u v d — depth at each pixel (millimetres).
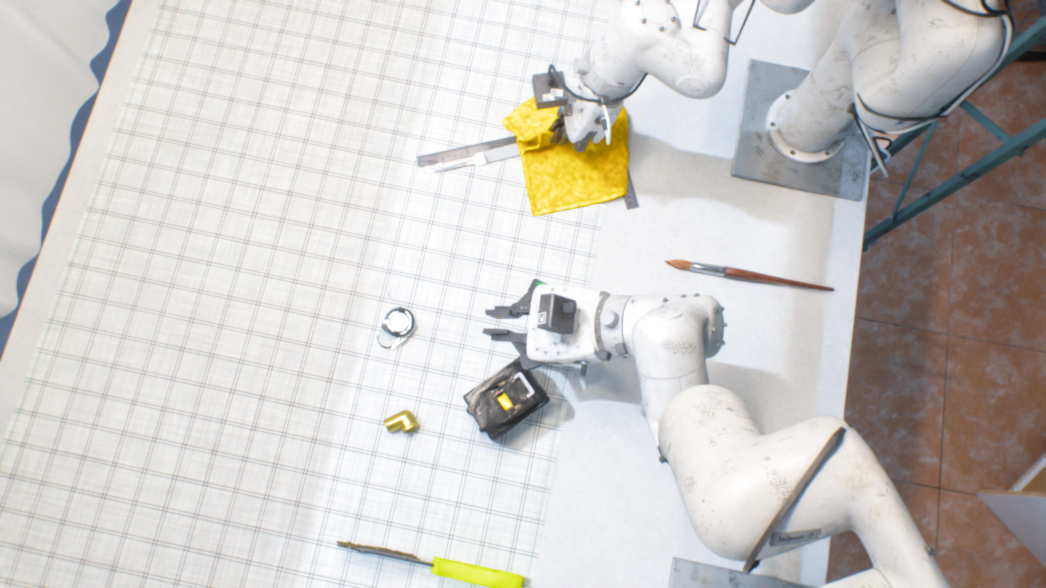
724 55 885
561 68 1219
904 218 1583
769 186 1183
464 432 1086
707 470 574
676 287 1143
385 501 1062
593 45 943
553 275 1141
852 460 537
